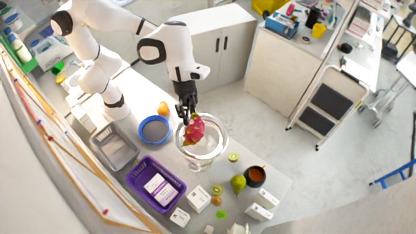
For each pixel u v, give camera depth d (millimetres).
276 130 2236
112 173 1026
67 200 214
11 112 265
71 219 186
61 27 623
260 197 875
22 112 281
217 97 2467
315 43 1660
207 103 2418
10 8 1026
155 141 1129
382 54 3169
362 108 2333
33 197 148
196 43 1818
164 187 966
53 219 150
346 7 1339
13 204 110
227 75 2424
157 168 1049
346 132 2228
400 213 286
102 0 589
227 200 967
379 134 2213
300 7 2027
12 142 191
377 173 1933
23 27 1001
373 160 2022
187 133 758
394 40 3543
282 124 2279
